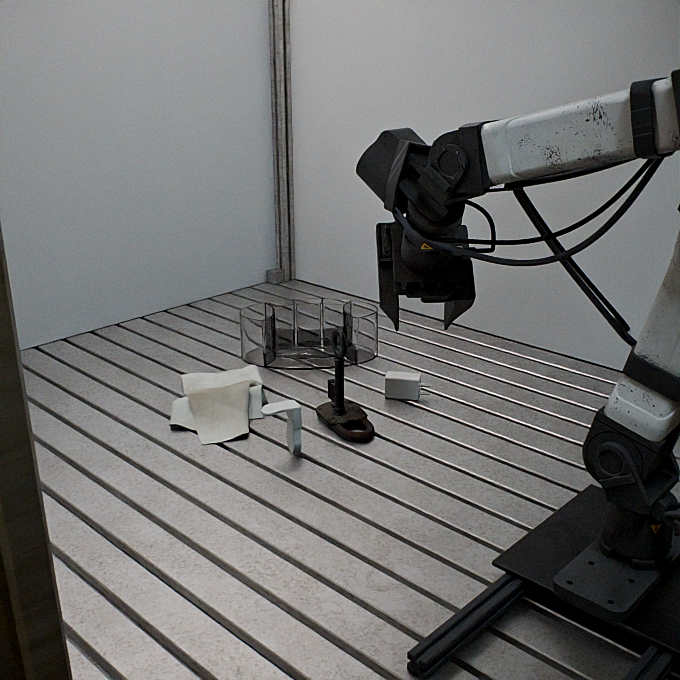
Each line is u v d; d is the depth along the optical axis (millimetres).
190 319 1525
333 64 1534
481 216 1391
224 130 1570
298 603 762
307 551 839
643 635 681
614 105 655
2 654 192
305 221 1700
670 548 763
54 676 196
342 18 1490
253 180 1653
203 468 1011
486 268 1412
